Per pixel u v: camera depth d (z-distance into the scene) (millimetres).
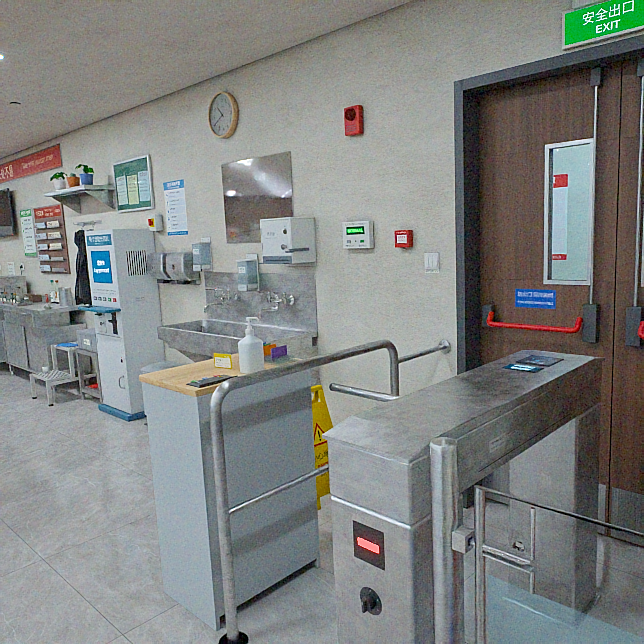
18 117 4961
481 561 1213
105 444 4280
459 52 2701
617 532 2657
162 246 4784
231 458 2172
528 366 1954
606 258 2522
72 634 2204
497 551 1184
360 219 3263
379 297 3247
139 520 3084
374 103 3081
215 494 2131
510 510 2223
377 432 1415
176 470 2219
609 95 2422
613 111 2420
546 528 2129
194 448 2102
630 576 2399
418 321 3084
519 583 2241
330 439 1435
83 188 4978
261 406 2259
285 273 3770
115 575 2583
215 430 1969
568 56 2369
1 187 7263
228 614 2077
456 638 1290
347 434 1432
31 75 3770
